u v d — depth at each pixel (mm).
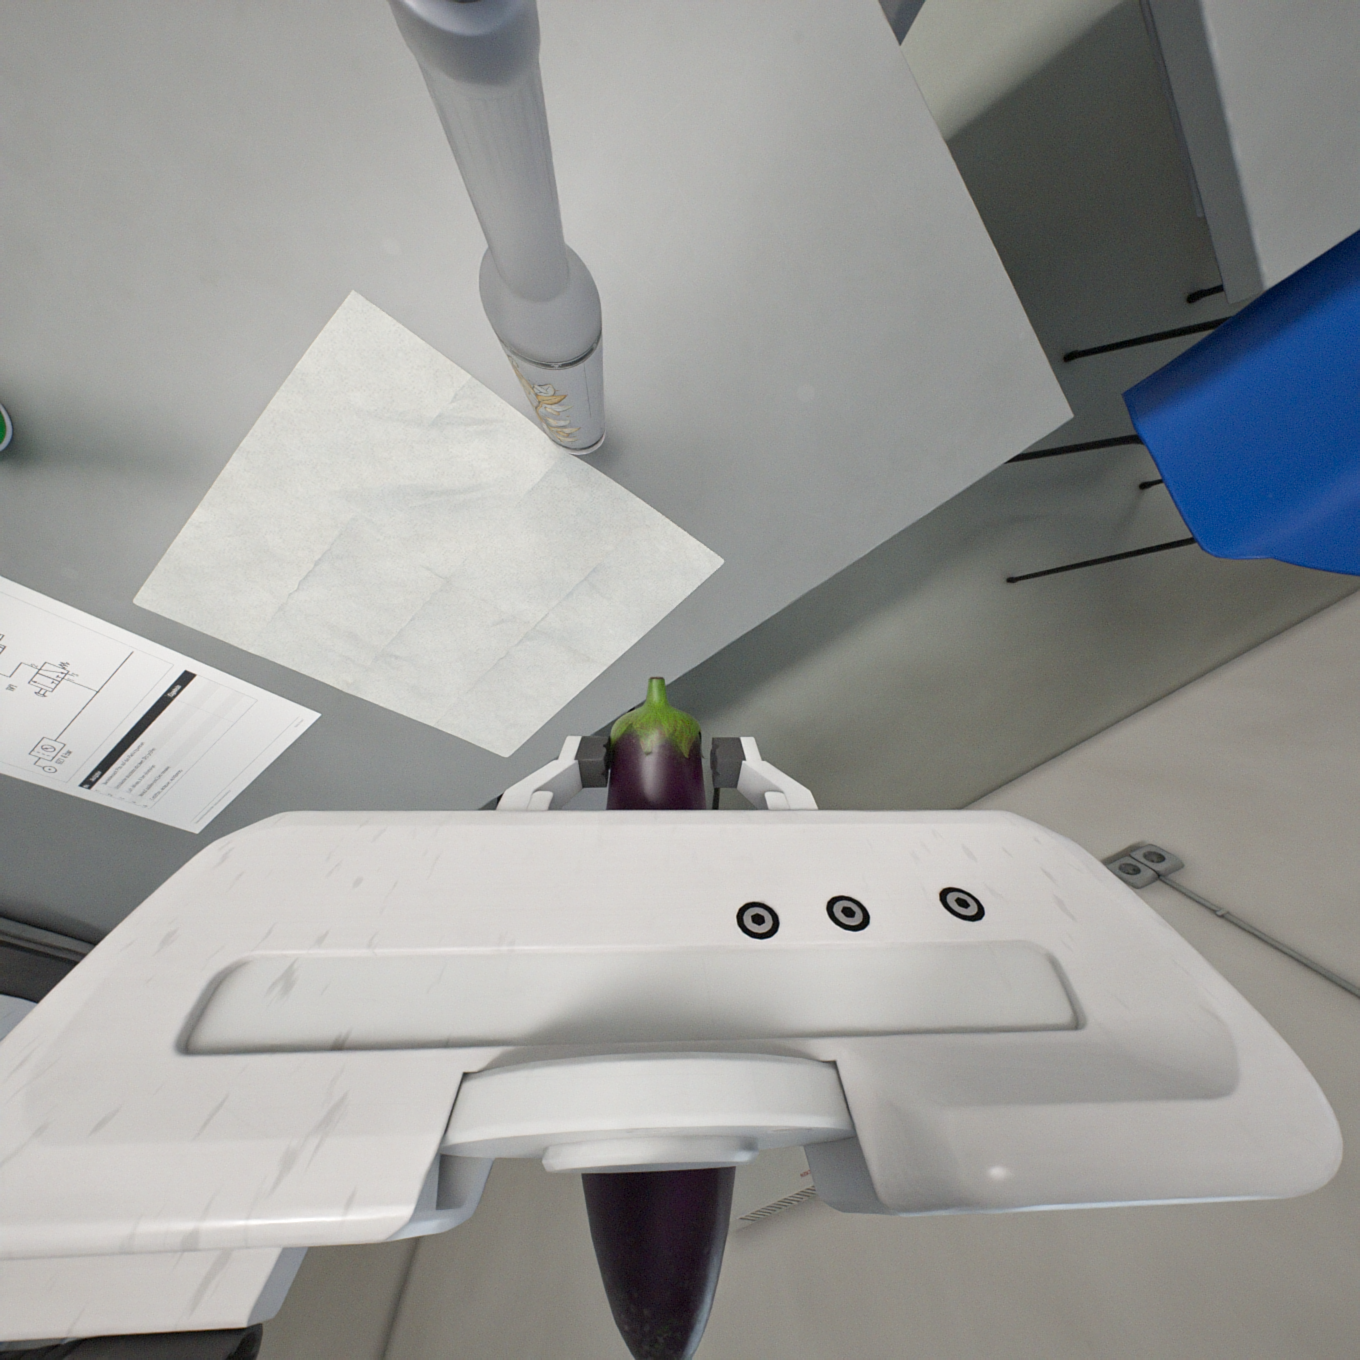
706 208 269
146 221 240
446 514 321
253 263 252
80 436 275
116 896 425
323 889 86
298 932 78
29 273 242
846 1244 925
